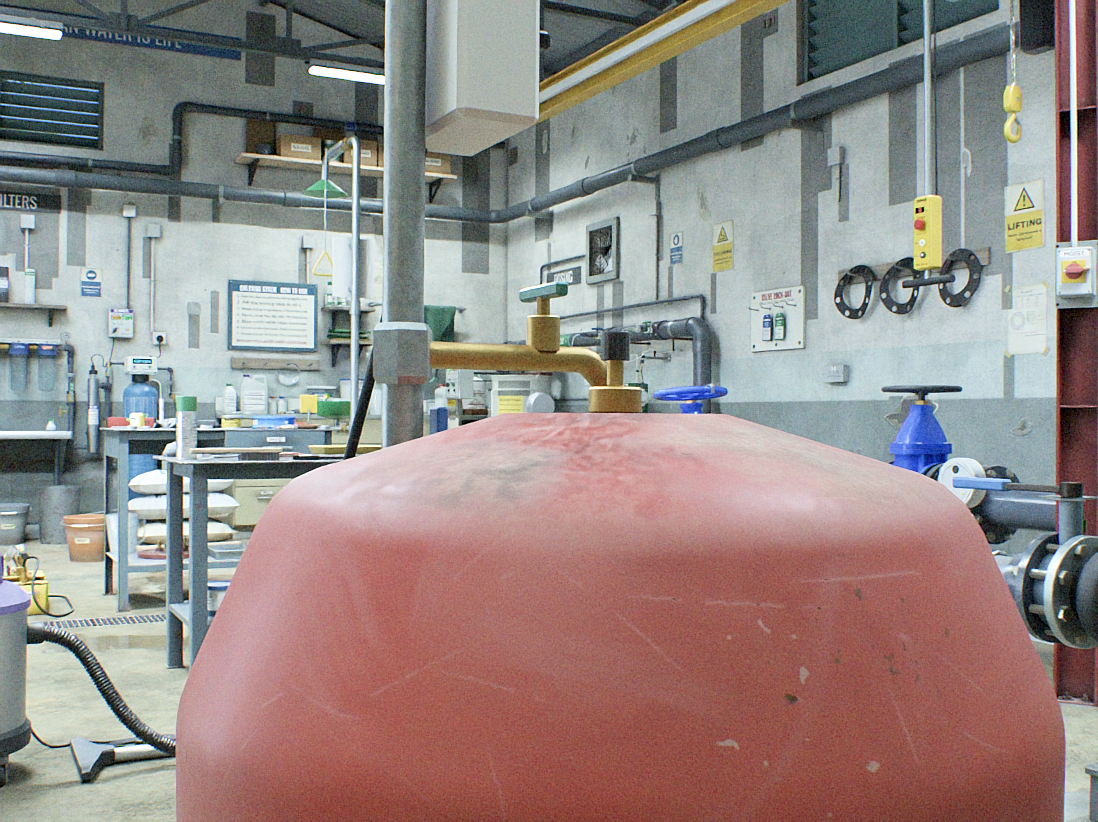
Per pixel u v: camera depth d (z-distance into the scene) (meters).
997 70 5.061
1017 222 4.964
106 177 7.929
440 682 0.357
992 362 5.088
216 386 8.470
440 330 9.136
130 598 5.339
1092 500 3.434
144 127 8.221
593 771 0.336
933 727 0.365
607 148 8.116
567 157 8.644
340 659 0.377
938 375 5.372
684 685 0.347
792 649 0.356
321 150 8.695
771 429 0.491
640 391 0.516
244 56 8.556
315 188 6.202
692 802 0.333
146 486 6.750
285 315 8.692
